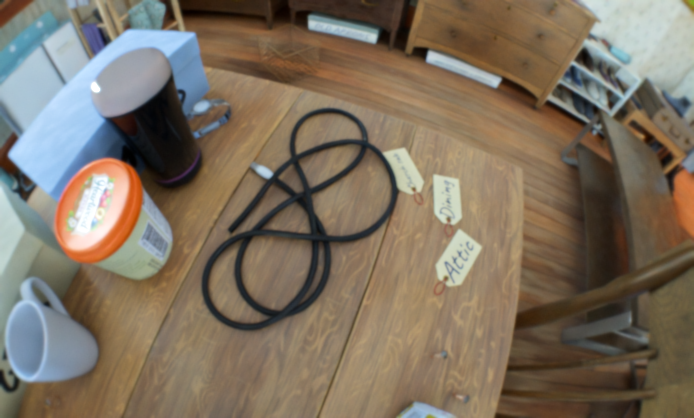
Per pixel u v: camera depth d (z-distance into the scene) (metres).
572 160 1.486
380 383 0.260
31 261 0.196
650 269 0.184
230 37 1.838
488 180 0.401
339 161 0.394
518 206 0.383
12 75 0.743
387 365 0.270
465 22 1.441
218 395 0.238
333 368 0.265
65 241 0.189
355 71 1.688
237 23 1.957
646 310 0.591
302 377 0.258
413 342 0.284
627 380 0.816
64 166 0.225
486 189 0.393
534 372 0.891
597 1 1.173
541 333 0.976
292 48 1.780
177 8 1.251
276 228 0.338
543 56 1.370
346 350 0.276
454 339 0.287
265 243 0.327
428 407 0.215
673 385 0.108
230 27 1.921
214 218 0.337
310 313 0.293
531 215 1.271
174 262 0.304
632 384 0.783
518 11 1.229
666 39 0.985
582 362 0.236
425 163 0.405
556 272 1.123
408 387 0.259
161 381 0.234
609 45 1.226
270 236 0.332
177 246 0.314
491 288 0.319
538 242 1.197
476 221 0.364
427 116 1.537
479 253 0.341
